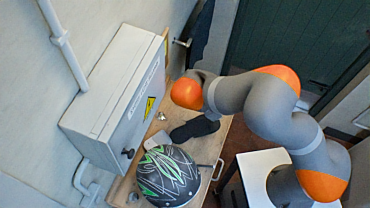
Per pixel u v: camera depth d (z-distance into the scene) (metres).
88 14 0.665
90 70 0.764
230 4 1.774
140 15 0.954
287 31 1.984
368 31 1.756
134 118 0.827
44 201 0.741
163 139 1.420
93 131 0.691
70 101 0.723
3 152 0.555
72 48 0.651
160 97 1.042
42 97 0.610
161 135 1.428
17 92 0.534
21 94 0.546
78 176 0.878
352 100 2.084
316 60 2.105
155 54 0.804
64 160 0.802
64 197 0.886
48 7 0.497
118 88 0.745
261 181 1.452
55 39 0.557
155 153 1.193
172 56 1.565
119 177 1.332
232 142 2.480
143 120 0.929
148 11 1.008
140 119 0.891
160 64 0.889
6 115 0.528
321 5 1.734
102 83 0.749
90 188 1.041
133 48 0.803
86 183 1.019
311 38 1.960
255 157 1.505
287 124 0.865
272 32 2.039
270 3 1.851
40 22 0.527
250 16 1.993
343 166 1.042
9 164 0.584
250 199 1.411
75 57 0.633
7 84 0.504
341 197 2.241
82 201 1.020
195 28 1.478
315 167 0.990
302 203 1.297
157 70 0.880
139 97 0.801
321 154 0.974
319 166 0.987
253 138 2.506
